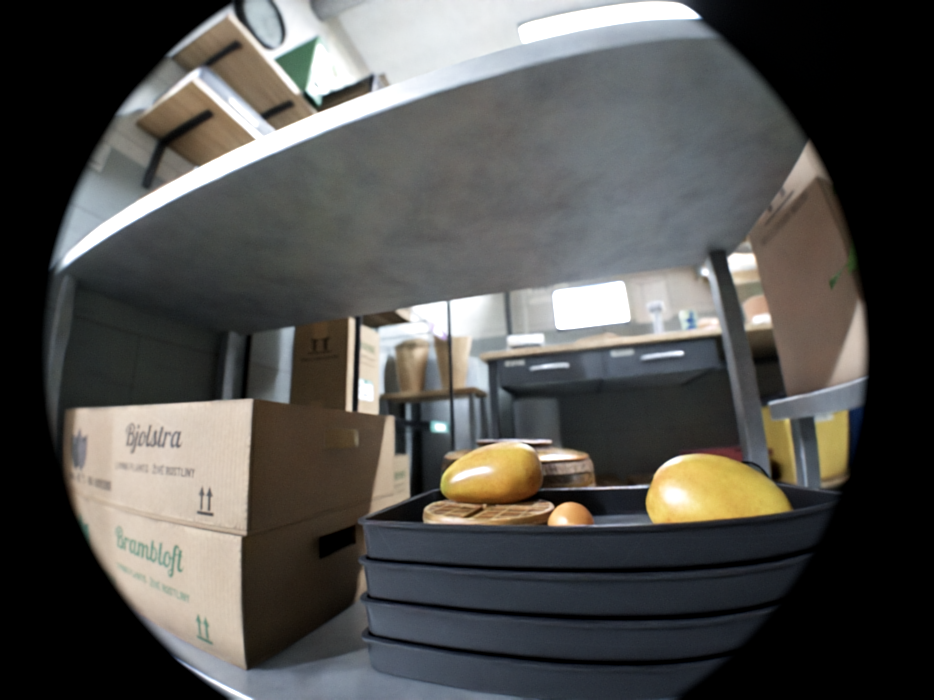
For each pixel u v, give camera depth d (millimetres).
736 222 552
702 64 288
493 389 1743
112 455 492
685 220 553
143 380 814
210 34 824
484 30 1976
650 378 1714
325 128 373
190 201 462
